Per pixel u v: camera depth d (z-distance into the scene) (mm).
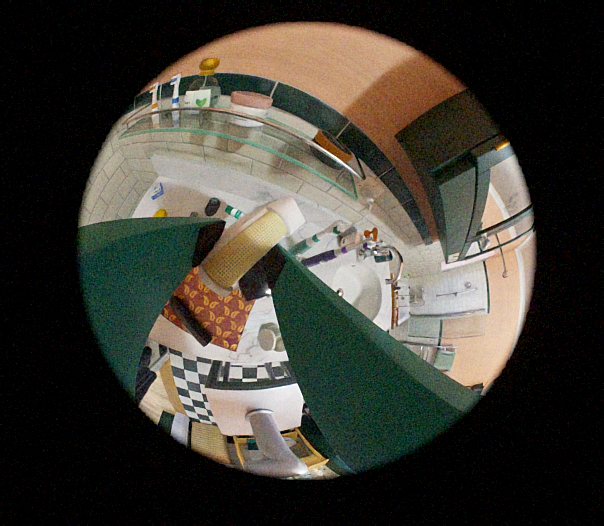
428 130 68
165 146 109
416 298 1445
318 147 107
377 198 305
